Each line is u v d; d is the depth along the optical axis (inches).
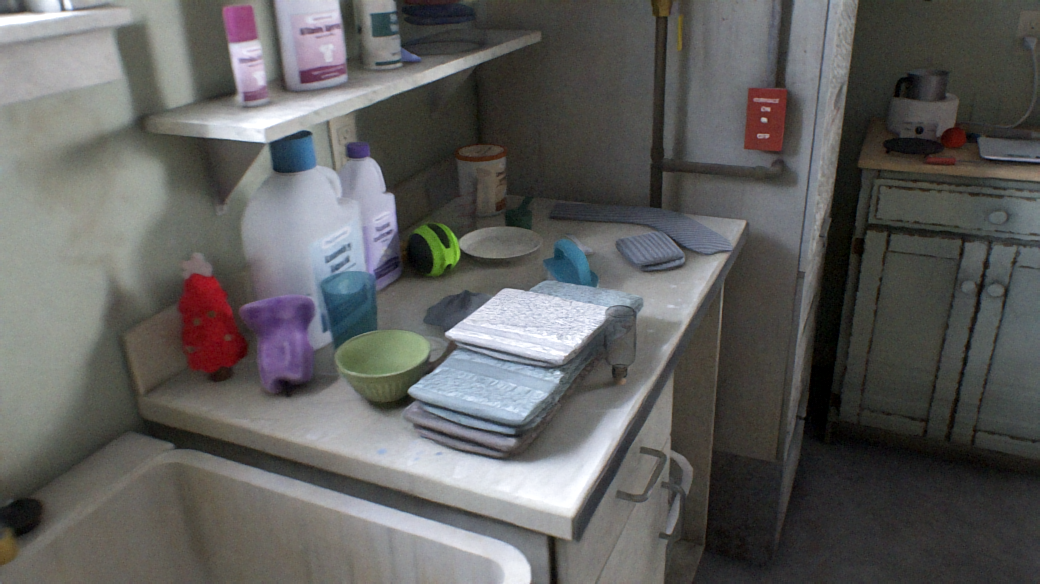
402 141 61.59
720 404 72.26
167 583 40.69
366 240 50.58
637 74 63.61
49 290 37.11
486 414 35.06
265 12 46.79
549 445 36.65
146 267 41.82
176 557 41.00
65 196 37.15
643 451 43.34
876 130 88.91
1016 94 87.86
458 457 36.14
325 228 44.33
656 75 60.06
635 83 63.97
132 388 42.14
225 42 44.41
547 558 34.54
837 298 105.18
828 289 105.21
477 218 64.21
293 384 41.77
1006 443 83.76
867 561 77.43
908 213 78.91
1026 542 78.78
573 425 37.99
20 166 35.03
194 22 42.31
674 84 62.69
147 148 40.81
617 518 41.15
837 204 100.47
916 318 82.94
